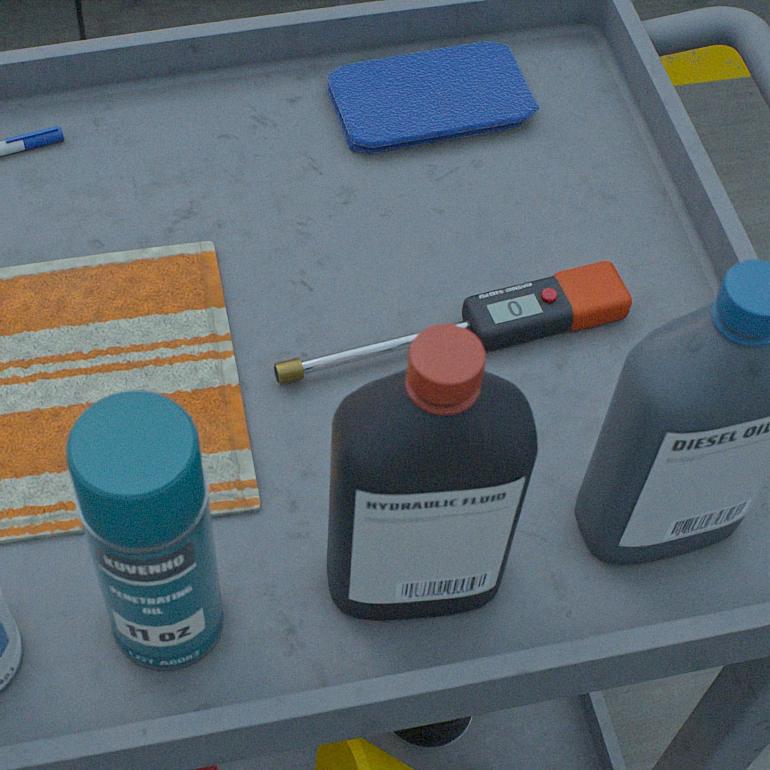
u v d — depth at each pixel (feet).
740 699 3.056
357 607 2.575
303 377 2.885
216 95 3.369
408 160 3.261
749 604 2.659
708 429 2.262
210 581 2.392
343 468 2.189
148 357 2.934
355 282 3.064
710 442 2.300
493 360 2.957
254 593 2.661
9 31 7.301
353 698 2.411
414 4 3.361
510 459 2.164
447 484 2.180
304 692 2.416
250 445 2.837
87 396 2.880
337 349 2.967
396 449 2.127
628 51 3.347
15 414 2.855
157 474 2.040
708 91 7.119
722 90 7.125
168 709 2.535
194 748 2.428
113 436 2.074
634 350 2.293
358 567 2.425
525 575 2.688
